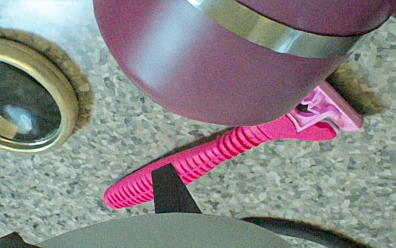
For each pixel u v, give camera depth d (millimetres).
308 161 309
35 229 401
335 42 182
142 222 105
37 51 307
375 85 273
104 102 318
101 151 341
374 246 336
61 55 305
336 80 276
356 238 335
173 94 199
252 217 345
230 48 182
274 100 201
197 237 101
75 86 316
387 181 305
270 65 186
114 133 330
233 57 184
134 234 102
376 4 174
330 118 282
